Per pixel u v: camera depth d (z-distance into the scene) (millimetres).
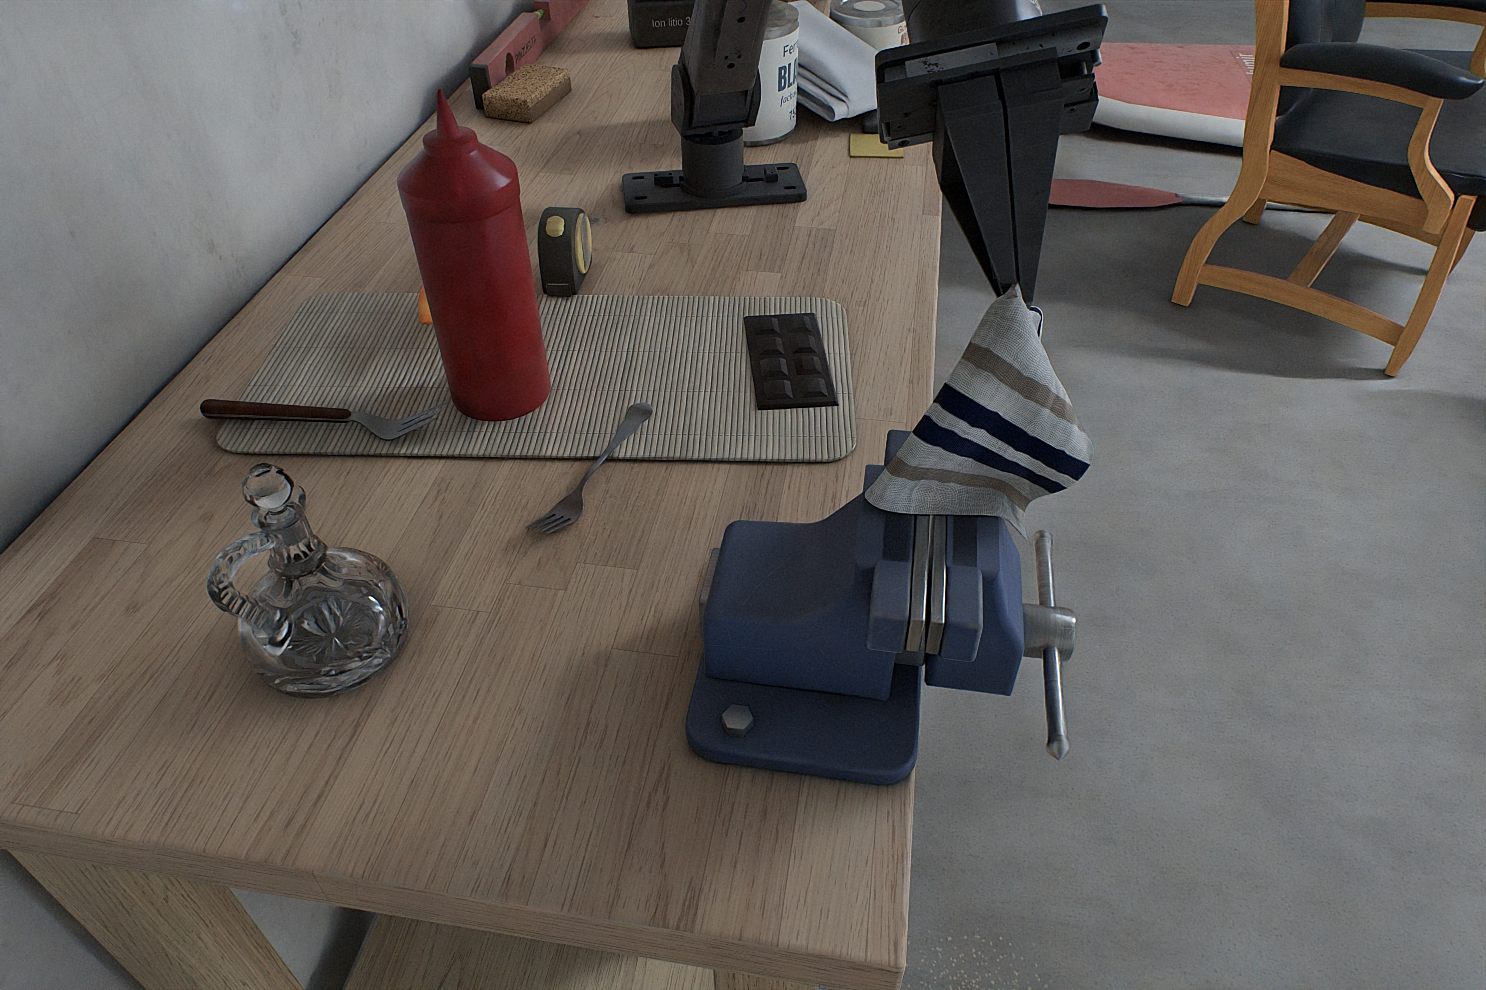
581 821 536
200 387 824
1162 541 1947
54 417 733
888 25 1273
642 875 513
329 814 540
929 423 500
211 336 893
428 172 660
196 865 536
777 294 923
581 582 662
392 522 705
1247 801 1537
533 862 519
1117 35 4037
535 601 650
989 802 1540
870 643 491
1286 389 2302
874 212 1038
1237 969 1354
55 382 730
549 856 521
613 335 868
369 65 1103
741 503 717
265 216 951
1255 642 1764
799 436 765
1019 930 1395
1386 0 2391
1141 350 2420
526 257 723
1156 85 3237
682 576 665
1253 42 3966
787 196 1049
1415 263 2710
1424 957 1364
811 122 1207
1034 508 2018
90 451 770
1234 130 3138
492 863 519
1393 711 1656
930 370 834
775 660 563
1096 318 2525
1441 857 1469
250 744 573
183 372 840
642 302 906
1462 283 2633
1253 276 2411
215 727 581
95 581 666
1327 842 1487
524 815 539
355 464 751
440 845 526
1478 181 2036
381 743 572
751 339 855
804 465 747
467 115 1231
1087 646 1760
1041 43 448
